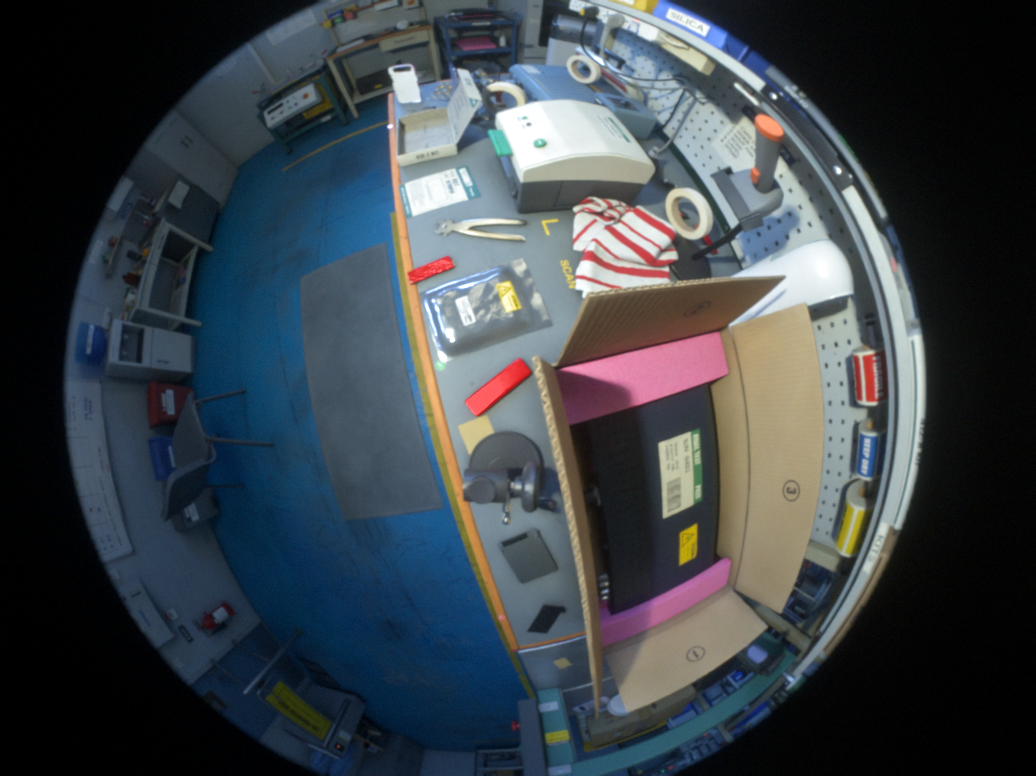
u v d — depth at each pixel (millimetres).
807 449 198
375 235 1325
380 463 1279
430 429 1288
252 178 1370
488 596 1254
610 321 229
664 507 366
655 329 277
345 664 1216
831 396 246
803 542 173
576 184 371
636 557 364
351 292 1309
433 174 459
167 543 683
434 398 443
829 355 241
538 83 420
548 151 312
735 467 358
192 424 807
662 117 393
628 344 310
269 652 1027
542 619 425
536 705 340
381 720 1163
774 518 250
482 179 458
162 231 639
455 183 457
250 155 1360
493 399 432
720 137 274
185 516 879
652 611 335
